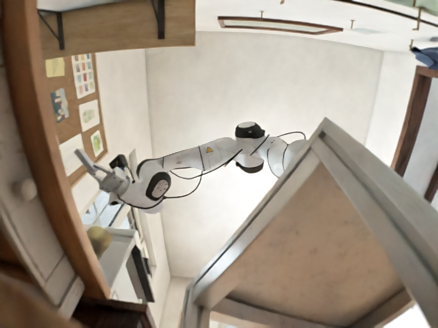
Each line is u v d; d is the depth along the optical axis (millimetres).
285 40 2006
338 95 2209
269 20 1113
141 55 2012
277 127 2397
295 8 807
